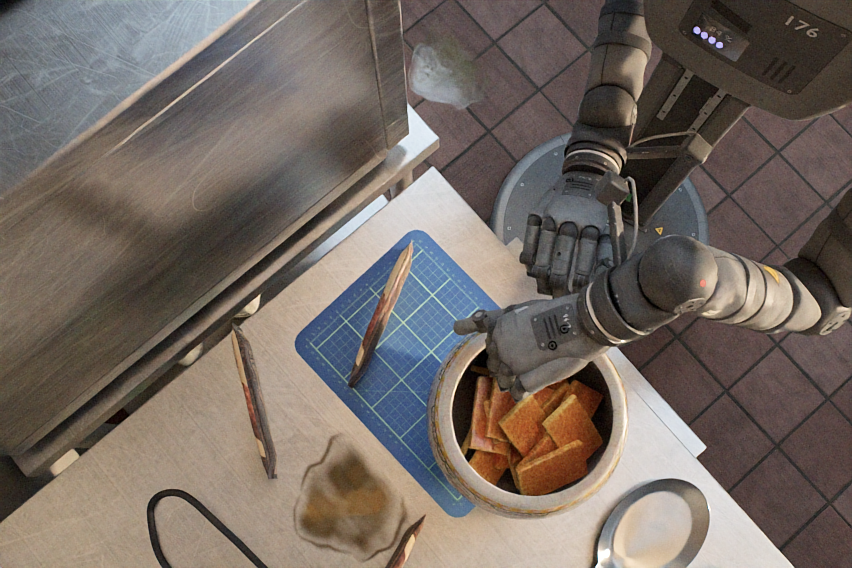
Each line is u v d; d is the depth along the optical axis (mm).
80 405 1206
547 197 922
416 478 1080
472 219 1144
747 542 1070
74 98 707
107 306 1000
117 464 1086
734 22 772
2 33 717
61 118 703
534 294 1126
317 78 910
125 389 1242
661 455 1089
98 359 1114
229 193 987
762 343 2001
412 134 1312
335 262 1133
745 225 2052
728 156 2084
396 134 1236
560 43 2135
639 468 1086
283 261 1277
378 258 1134
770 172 2076
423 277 1126
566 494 879
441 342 1111
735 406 1976
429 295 1122
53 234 787
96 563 1064
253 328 1117
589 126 970
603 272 772
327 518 1074
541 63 2126
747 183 2071
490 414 961
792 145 2088
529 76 2120
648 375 1987
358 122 1089
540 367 802
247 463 1086
